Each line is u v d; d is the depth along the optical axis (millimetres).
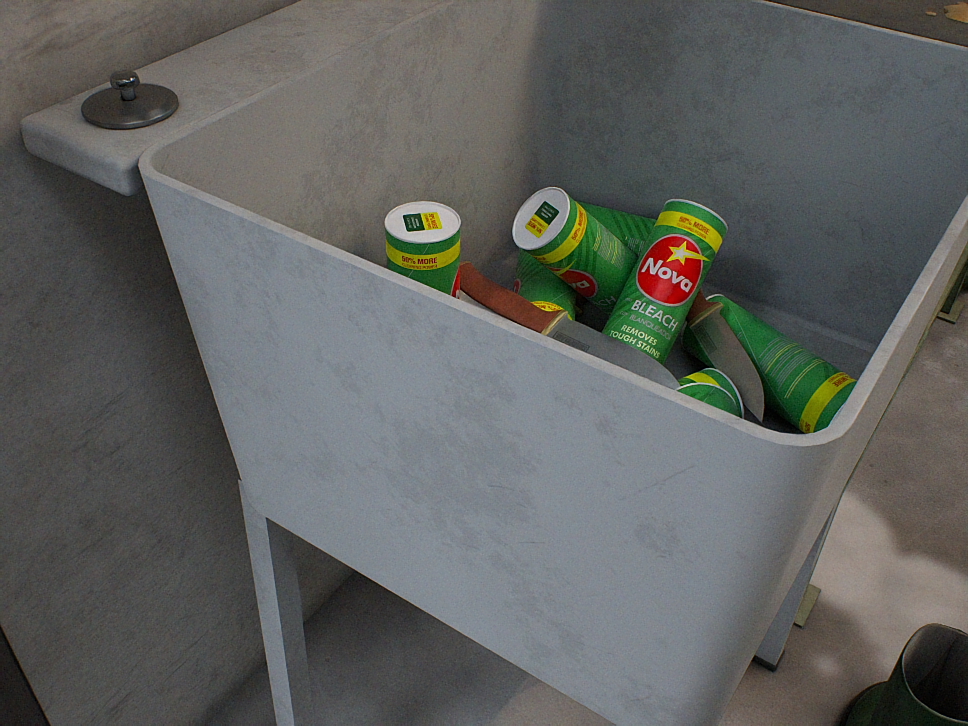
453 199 1010
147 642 1101
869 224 958
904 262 956
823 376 882
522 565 660
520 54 1026
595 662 680
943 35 887
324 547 826
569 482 576
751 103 965
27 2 697
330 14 868
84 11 738
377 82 846
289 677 1049
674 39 978
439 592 753
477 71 969
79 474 915
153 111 701
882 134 909
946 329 1954
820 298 1025
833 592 1456
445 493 663
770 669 1351
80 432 896
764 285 1055
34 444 856
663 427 502
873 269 977
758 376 878
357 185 870
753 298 1070
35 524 892
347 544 797
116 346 893
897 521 1565
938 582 1474
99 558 982
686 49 976
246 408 759
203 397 1023
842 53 894
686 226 926
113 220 835
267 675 1330
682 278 919
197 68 774
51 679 990
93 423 905
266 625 1010
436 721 1284
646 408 501
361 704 1300
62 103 722
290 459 766
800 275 1025
